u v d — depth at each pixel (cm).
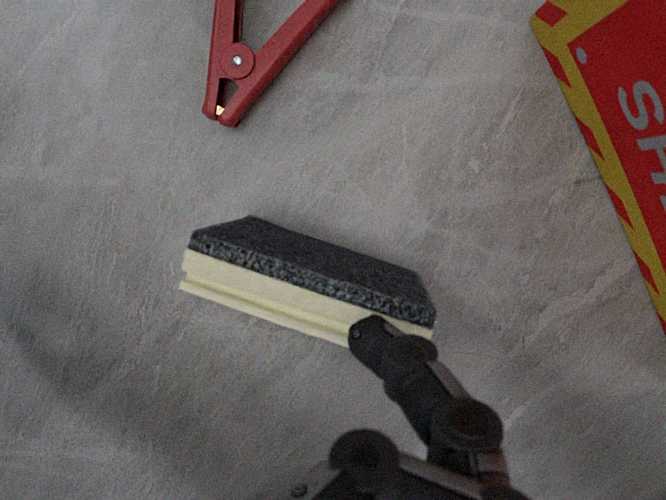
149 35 26.2
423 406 13.3
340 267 20.6
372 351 15.8
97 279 28.7
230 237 19.5
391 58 25.4
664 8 14.4
